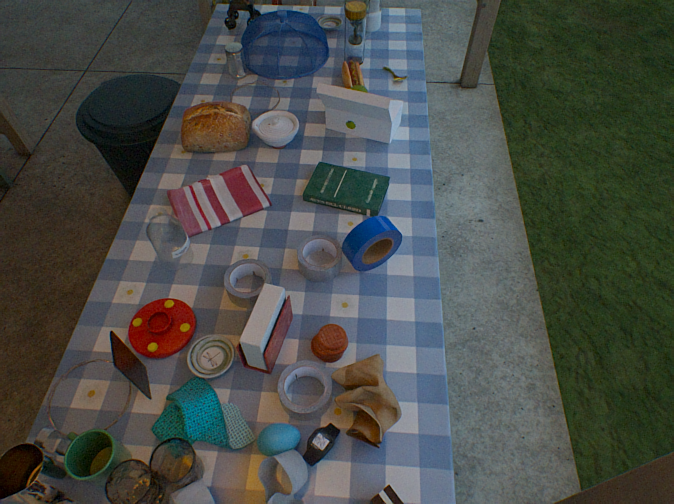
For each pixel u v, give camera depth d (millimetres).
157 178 1320
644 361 1801
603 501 1021
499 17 3247
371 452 885
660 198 2288
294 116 1353
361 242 1030
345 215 1230
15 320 1910
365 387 891
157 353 983
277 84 1571
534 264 2035
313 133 1423
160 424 914
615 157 2460
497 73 2862
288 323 1024
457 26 3185
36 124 2639
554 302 1923
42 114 2690
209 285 1109
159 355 983
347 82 1505
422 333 1028
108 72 2926
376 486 851
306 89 1553
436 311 1059
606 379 1761
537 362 1773
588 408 1669
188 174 1327
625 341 1850
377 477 860
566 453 1582
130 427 919
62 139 2560
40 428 920
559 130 2592
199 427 904
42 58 3028
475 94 2743
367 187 1252
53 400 952
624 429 1654
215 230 1206
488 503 1498
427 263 1137
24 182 2371
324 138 1409
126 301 1086
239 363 993
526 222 2173
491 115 2629
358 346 1012
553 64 2961
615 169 2408
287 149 1382
